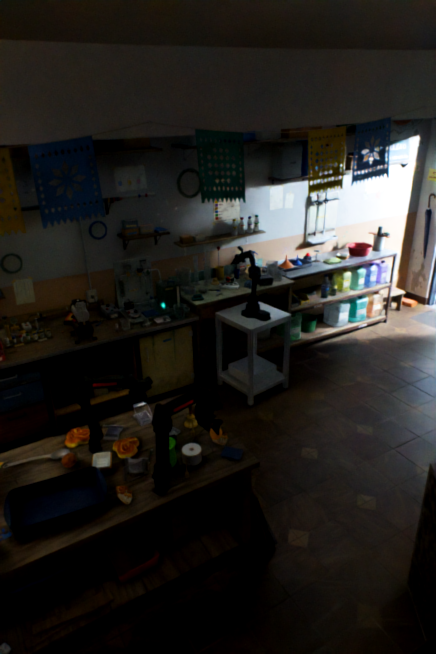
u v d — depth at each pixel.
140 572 2.618
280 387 4.637
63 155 1.276
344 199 5.473
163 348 4.177
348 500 3.338
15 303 4.067
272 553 2.966
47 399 3.805
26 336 3.887
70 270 4.196
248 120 1.519
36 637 2.328
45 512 2.283
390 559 2.918
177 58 1.347
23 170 3.746
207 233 4.741
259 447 3.851
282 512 3.251
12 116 1.201
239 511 2.723
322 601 2.687
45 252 4.040
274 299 5.342
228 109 1.473
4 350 3.708
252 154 4.684
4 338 3.863
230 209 4.774
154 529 2.893
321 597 2.708
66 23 0.914
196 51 1.366
